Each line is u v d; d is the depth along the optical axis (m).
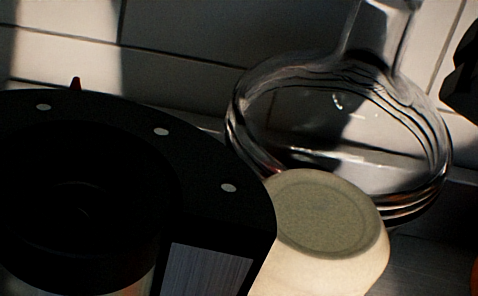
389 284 0.692
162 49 0.647
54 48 0.652
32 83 0.674
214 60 0.651
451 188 0.689
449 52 0.631
